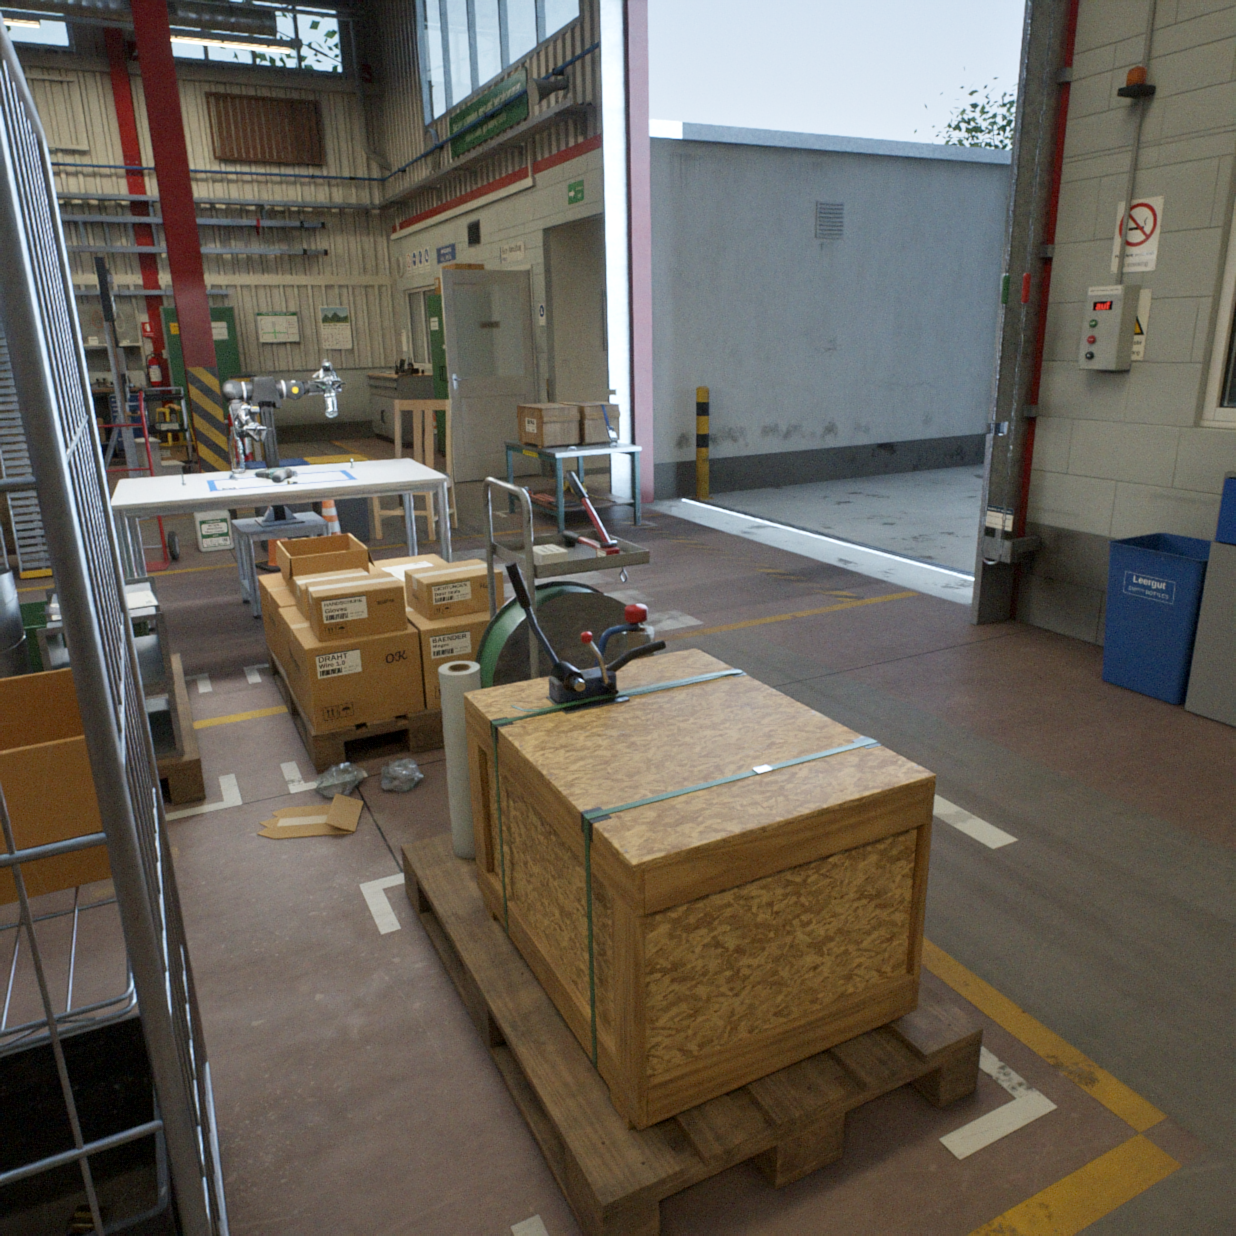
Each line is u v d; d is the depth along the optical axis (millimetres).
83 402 1364
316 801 3012
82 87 11666
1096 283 4038
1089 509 4228
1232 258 3573
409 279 13289
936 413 9548
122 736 992
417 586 3415
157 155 6161
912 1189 1606
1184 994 2055
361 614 3192
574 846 1591
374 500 6863
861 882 1646
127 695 1246
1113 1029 1958
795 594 5236
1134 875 2501
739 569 5815
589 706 1963
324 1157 1697
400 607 3243
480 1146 1713
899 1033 1766
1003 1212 1561
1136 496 4018
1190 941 2230
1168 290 3767
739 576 5649
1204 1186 1598
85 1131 1436
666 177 7628
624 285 7651
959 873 2529
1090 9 3883
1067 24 3970
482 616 3409
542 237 9060
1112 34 3817
